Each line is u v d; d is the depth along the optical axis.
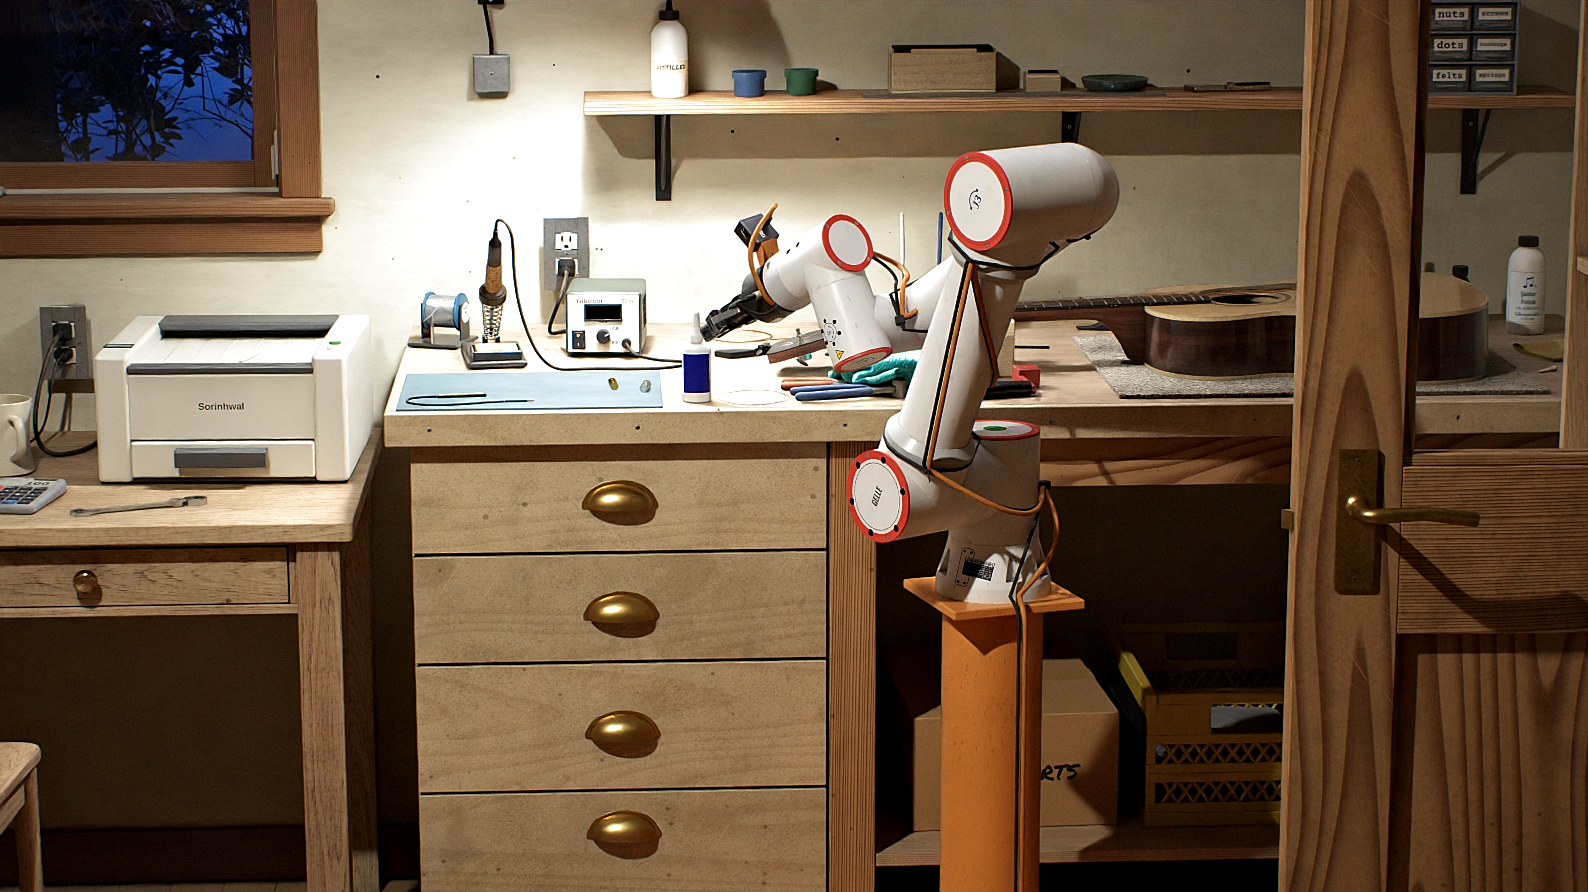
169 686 5.188
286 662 5.191
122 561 4.508
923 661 4.956
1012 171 3.832
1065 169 3.882
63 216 4.981
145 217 4.992
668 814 4.572
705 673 4.533
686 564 4.499
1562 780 3.493
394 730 5.224
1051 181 3.861
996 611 4.139
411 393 4.524
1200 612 5.258
